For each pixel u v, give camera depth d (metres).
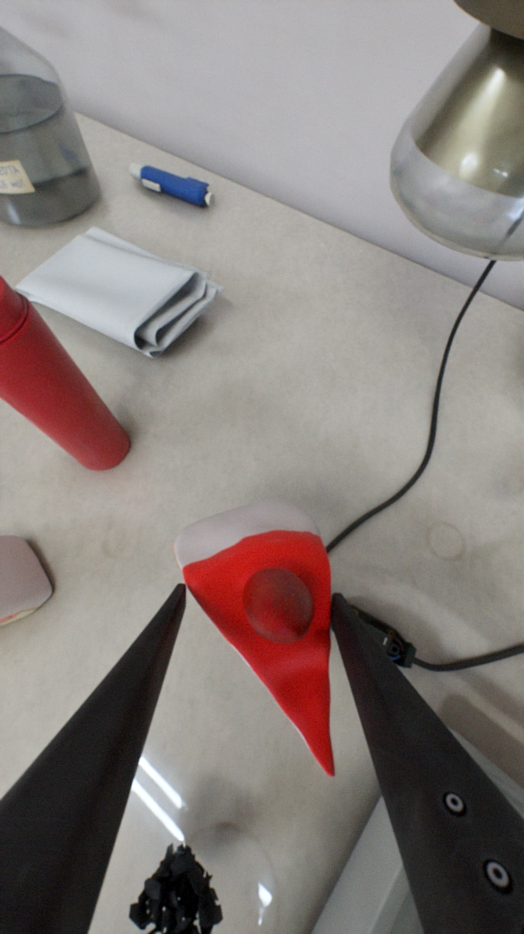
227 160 0.526
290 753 0.231
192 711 0.240
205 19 0.408
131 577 0.278
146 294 0.320
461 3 0.123
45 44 0.573
